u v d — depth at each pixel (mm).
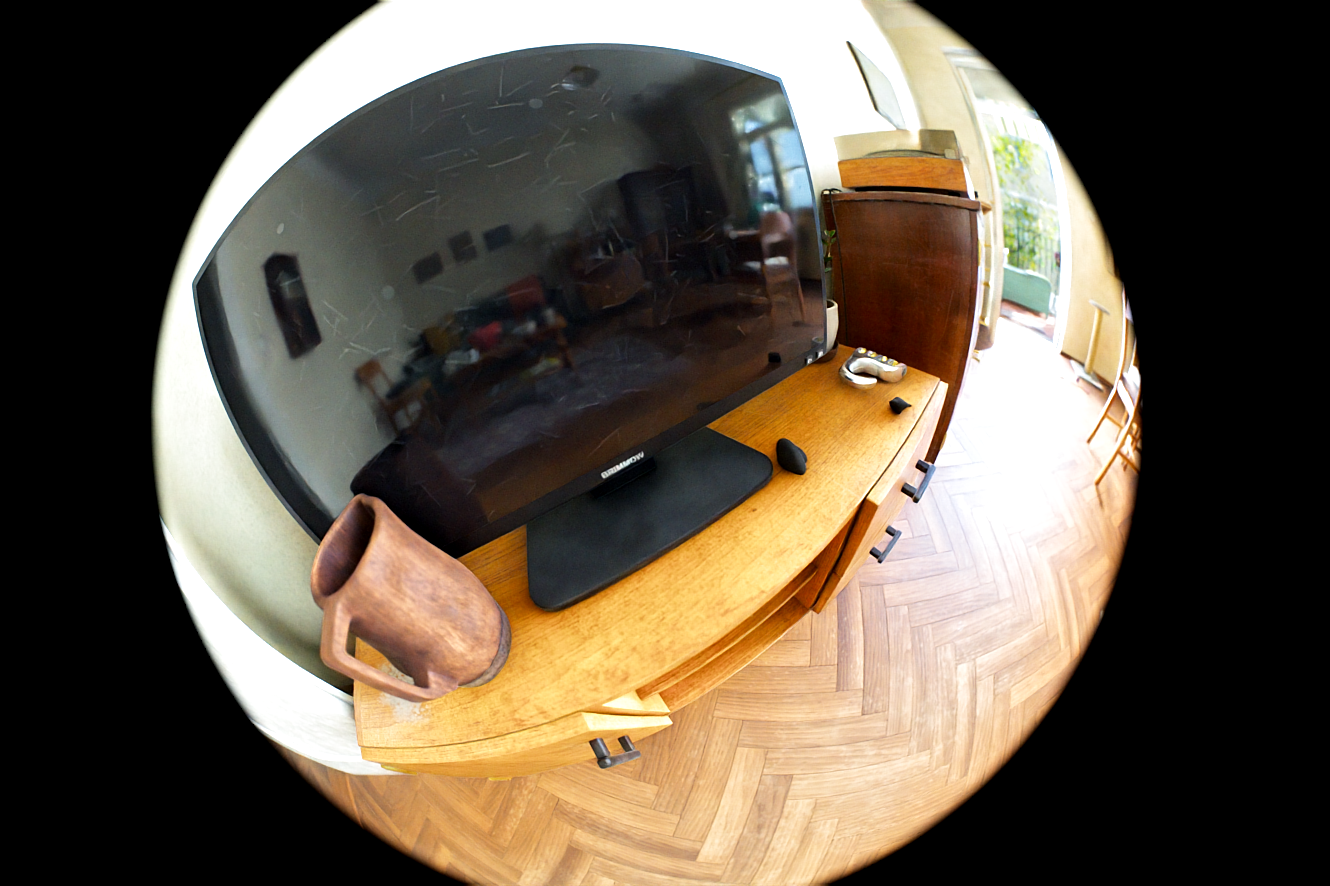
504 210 163
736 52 290
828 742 274
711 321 283
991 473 561
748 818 171
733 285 278
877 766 162
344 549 149
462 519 241
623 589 254
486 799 213
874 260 522
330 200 84
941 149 421
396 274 143
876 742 217
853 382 384
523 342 212
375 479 185
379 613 112
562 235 191
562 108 138
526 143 144
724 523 288
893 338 580
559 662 199
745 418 423
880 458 284
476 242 164
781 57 316
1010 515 413
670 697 375
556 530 319
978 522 482
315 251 95
